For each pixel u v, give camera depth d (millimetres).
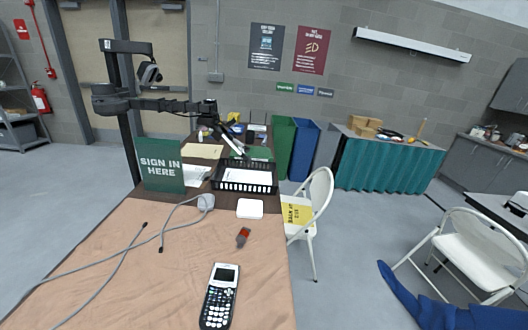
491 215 1004
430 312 942
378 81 2344
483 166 2275
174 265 543
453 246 1078
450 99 2425
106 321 383
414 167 2202
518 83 2066
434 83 2328
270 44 2160
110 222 649
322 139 2173
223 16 2007
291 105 2523
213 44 2153
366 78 2331
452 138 2719
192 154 1251
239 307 460
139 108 734
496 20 1930
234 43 2153
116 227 634
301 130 2121
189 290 482
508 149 1995
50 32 2000
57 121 2571
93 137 2852
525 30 1962
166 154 765
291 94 2453
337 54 2203
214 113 752
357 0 1912
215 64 2246
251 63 2267
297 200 1401
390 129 2665
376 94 2427
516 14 1962
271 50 2194
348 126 2435
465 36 2034
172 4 2003
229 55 2219
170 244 609
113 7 1914
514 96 2107
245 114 2583
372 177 2285
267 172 1135
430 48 2036
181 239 635
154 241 609
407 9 1931
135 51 709
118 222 656
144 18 2104
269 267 580
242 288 508
